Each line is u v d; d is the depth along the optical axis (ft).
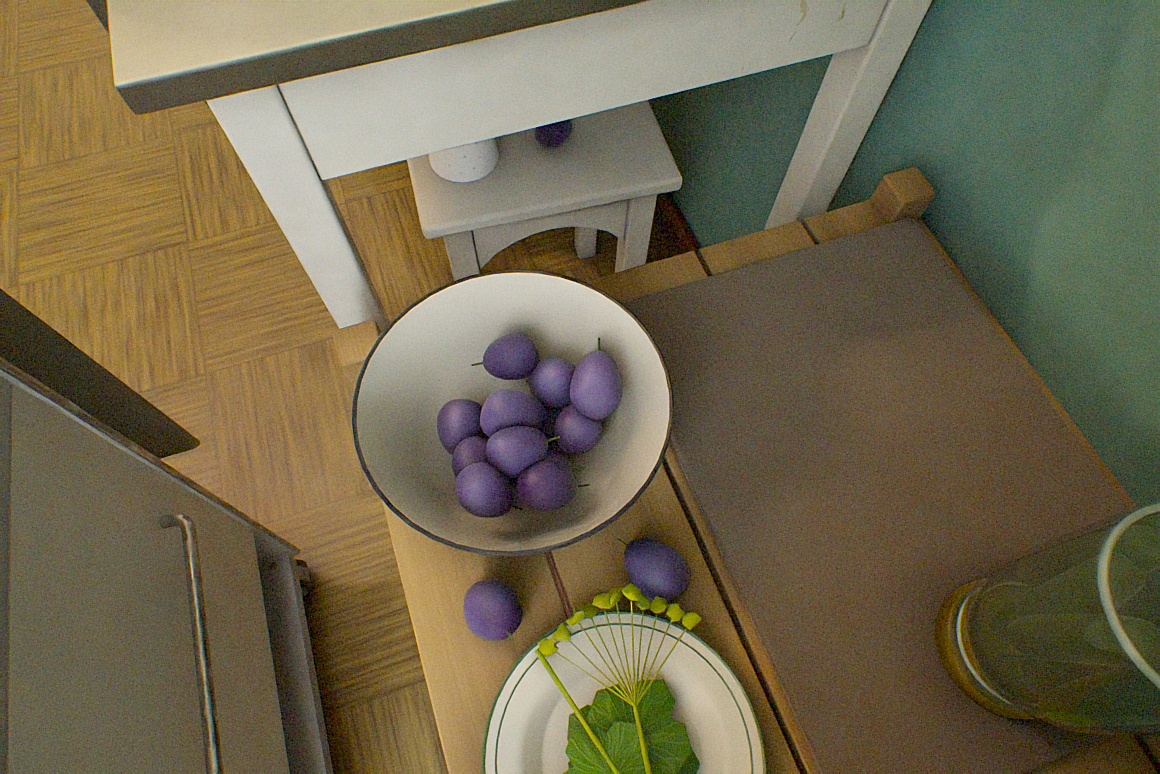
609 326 1.557
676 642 1.371
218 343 3.711
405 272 3.926
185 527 1.845
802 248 1.944
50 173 4.253
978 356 1.754
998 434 1.657
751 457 1.628
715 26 1.520
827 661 1.426
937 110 1.911
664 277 1.897
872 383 1.718
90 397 2.041
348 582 3.145
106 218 4.095
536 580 1.527
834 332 1.784
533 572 1.535
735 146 3.071
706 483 1.599
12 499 1.319
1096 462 1.657
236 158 4.314
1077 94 1.521
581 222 2.607
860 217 1.995
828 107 1.961
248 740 1.961
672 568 1.421
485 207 2.349
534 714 1.363
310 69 1.178
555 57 1.450
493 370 1.561
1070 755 1.376
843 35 1.674
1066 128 1.569
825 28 1.634
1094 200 1.558
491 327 1.639
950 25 1.783
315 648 3.017
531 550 1.261
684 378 1.722
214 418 3.512
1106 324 1.624
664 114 3.711
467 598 1.423
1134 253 1.508
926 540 1.540
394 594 3.122
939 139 1.936
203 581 1.997
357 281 1.838
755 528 1.551
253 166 1.417
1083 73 1.494
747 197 3.110
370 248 4.002
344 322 1.973
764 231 1.970
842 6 1.593
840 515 1.565
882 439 1.650
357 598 3.114
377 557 3.197
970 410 1.685
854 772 1.335
